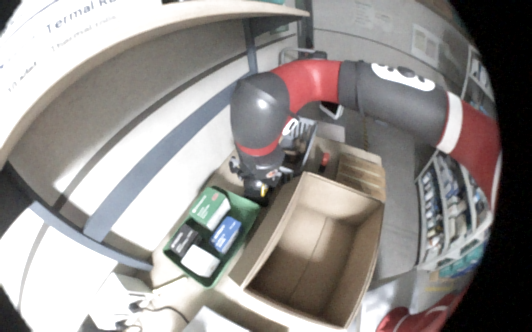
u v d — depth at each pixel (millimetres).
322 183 397
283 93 204
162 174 464
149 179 377
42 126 146
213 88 539
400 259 755
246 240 488
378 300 275
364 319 247
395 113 145
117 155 322
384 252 874
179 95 429
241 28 539
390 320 173
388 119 164
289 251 432
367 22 1192
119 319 230
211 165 673
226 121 670
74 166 230
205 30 407
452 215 389
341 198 388
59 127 183
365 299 304
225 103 554
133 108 325
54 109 162
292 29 1014
